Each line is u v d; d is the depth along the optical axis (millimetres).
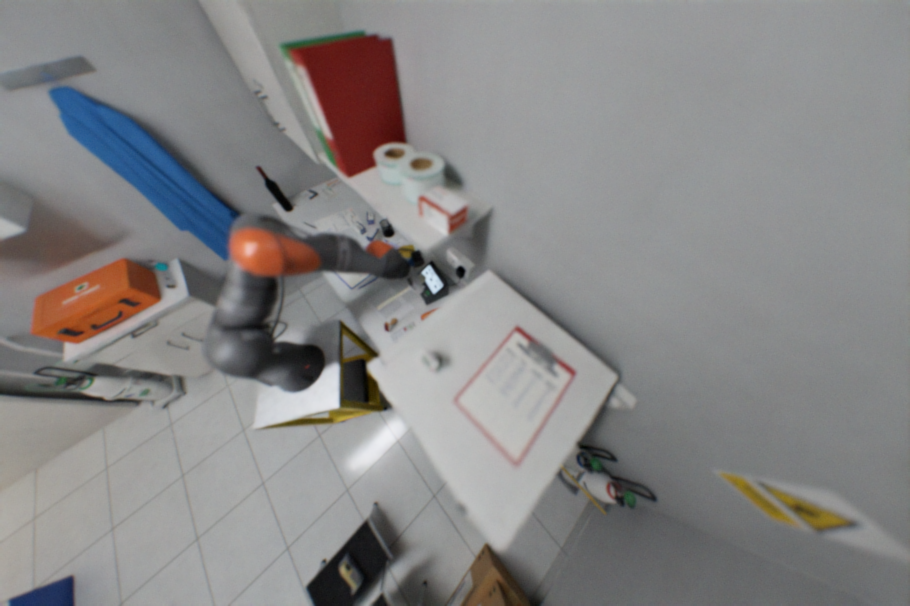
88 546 1294
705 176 331
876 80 204
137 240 1264
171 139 1113
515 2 374
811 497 485
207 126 1169
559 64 381
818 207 272
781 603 615
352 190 1723
